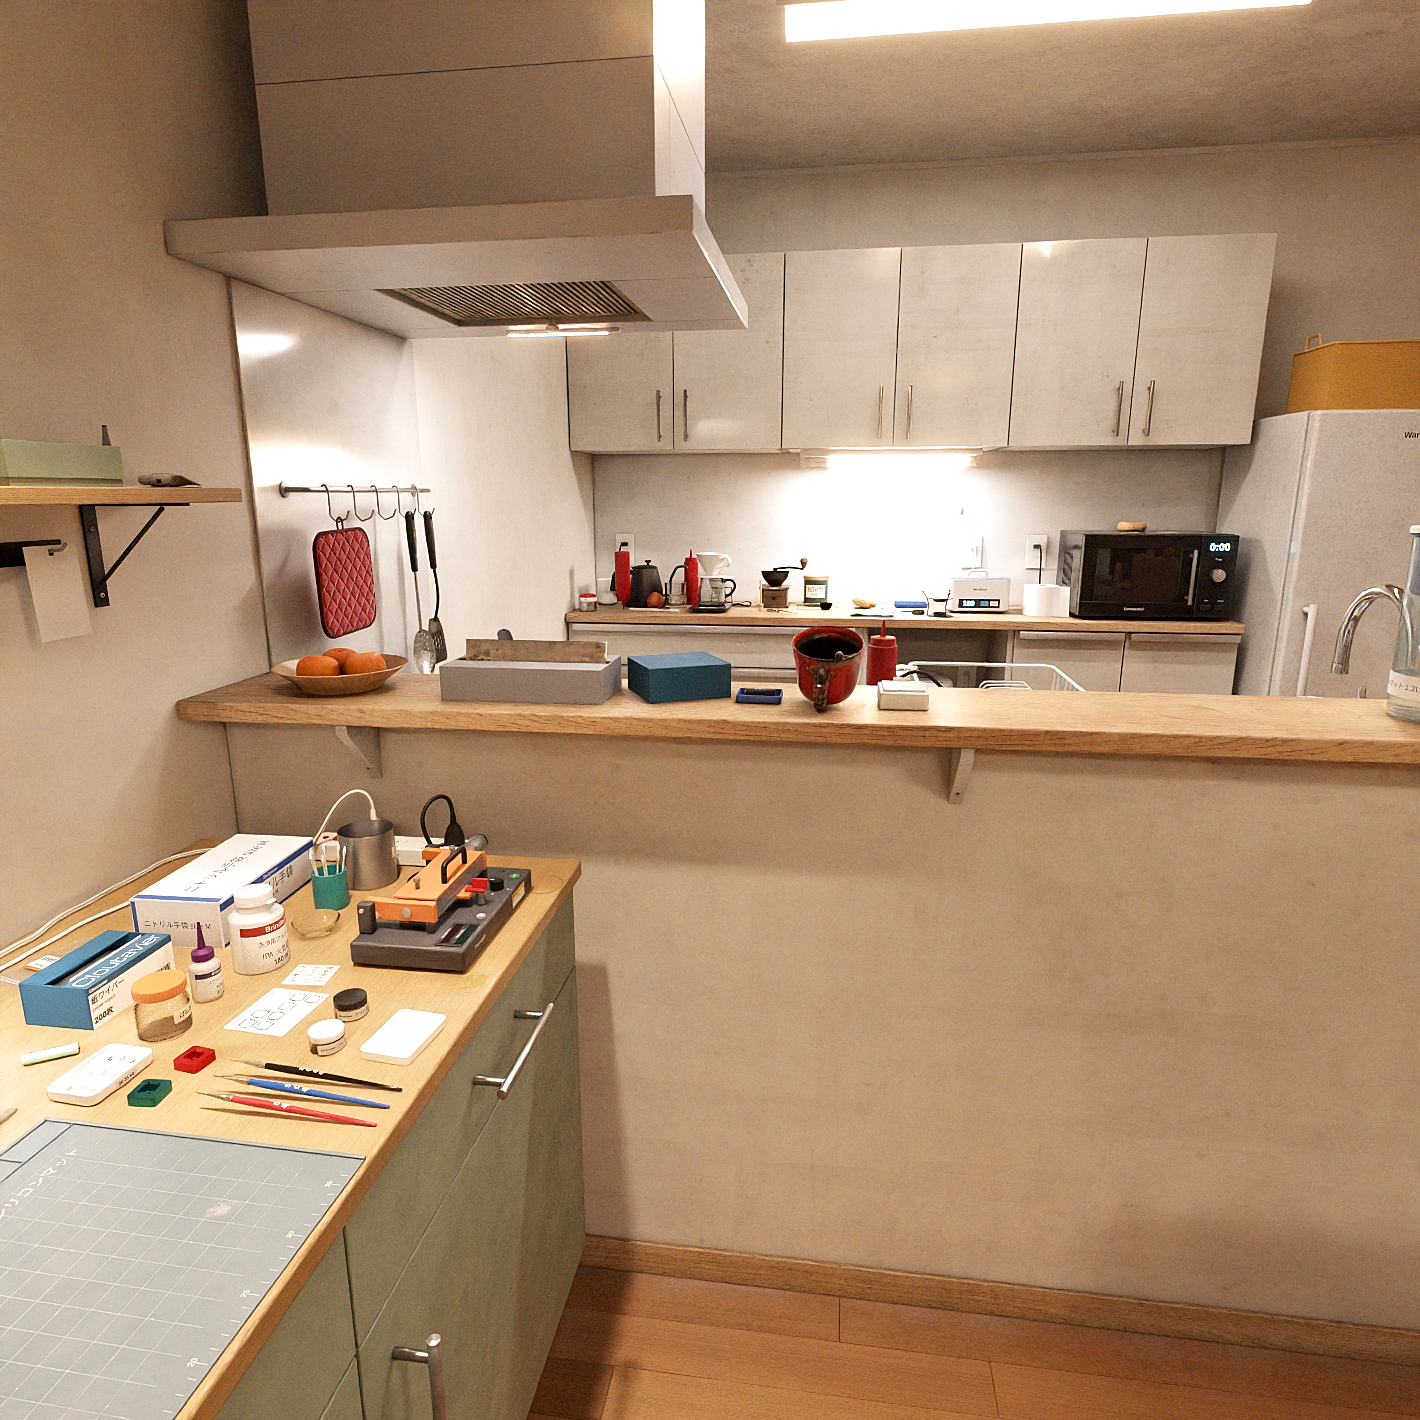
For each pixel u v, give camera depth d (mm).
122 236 1223
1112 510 3336
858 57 2413
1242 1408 1337
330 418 1720
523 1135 1140
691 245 1256
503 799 1415
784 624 3160
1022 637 3049
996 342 2979
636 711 1270
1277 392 3178
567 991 1316
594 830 1405
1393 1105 1319
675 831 1386
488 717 1278
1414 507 2619
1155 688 3057
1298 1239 1388
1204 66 2470
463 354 2332
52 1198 687
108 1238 650
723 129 2888
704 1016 1450
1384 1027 1296
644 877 1411
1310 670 2759
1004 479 3365
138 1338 573
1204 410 2936
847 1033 1420
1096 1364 1405
